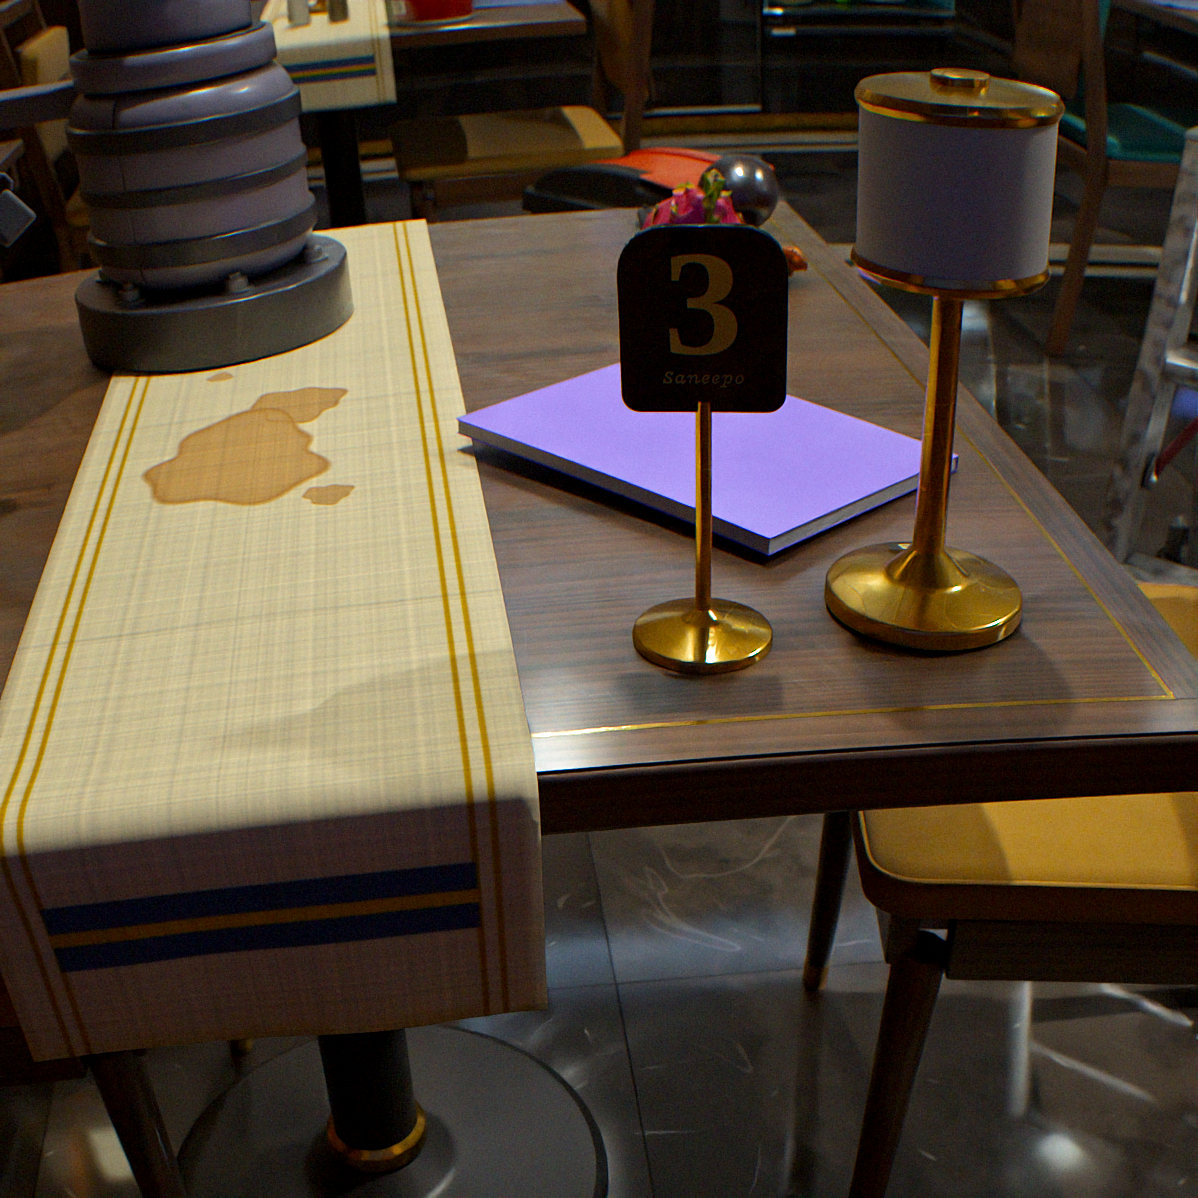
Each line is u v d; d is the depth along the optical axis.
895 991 1.065
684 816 0.622
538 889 0.643
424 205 2.631
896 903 0.987
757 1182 1.413
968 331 2.945
